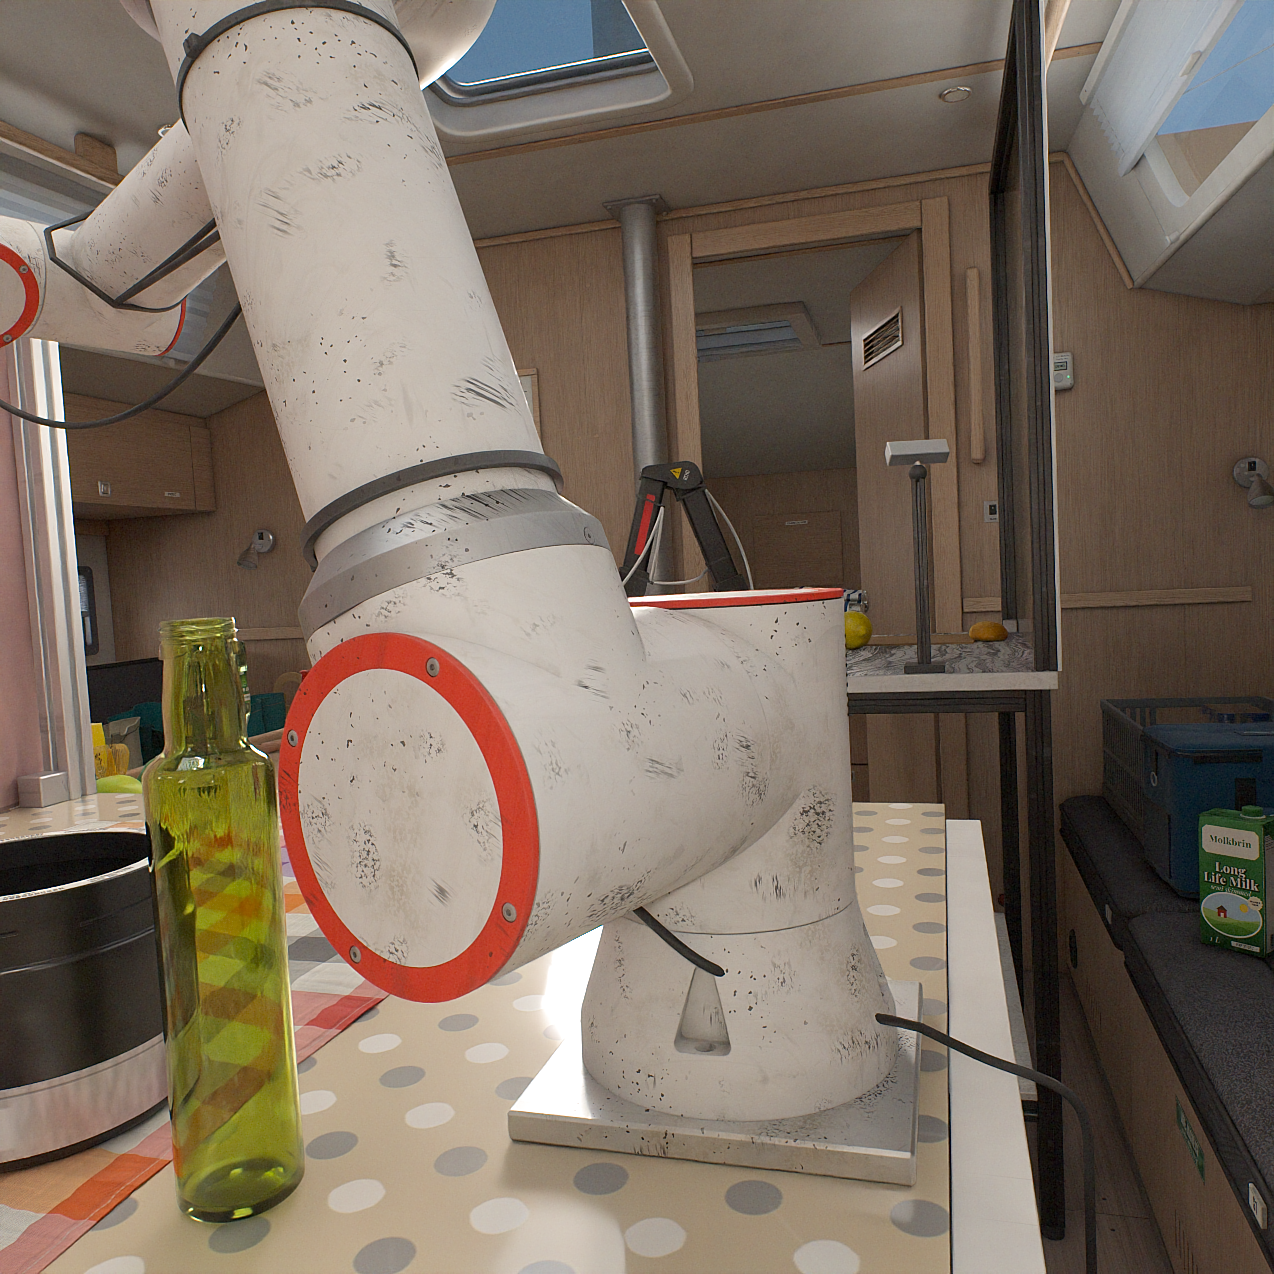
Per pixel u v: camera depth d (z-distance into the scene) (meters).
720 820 0.378
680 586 2.764
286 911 0.767
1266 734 1.767
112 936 0.451
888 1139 0.401
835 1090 0.428
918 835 0.887
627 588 2.074
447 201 0.383
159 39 0.430
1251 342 2.360
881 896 0.732
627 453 2.776
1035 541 1.501
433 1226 0.384
